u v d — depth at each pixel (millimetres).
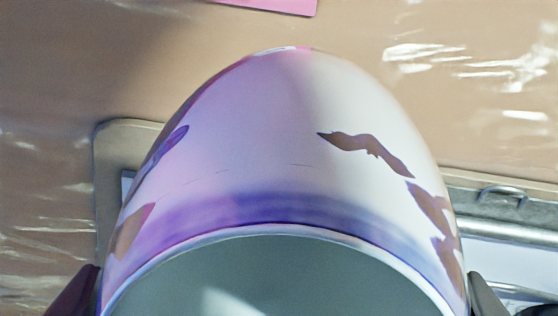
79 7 356
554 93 362
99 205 436
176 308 241
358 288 252
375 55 358
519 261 428
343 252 260
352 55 359
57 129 407
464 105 371
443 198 212
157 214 195
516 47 347
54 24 364
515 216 409
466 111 374
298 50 240
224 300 251
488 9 336
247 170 194
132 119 396
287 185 190
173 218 191
